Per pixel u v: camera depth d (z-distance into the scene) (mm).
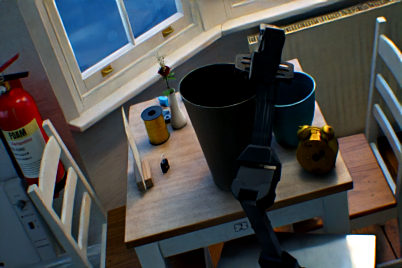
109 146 2264
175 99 1919
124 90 2189
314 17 2407
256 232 1303
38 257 2350
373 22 2371
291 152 1713
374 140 2138
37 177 2012
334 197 1603
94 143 2212
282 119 1648
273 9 2403
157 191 1731
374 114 2055
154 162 1849
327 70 2481
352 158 2069
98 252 2444
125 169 2356
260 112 1250
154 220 1634
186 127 1958
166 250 1661
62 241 1751
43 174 1753
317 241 1632
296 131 1676
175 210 1644
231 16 2431
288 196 1571
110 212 2180
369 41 2424
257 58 1243
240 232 1651
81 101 2120
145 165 1794
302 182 1600
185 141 1896
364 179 1971
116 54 2190
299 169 1645
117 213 2165
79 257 1795
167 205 1670
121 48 2213
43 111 2066
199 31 2397
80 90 2118
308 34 2372
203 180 1716
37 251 2336
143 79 2218
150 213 1662
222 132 1505
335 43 2407
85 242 1909
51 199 1746
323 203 1616
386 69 2504
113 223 2126
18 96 1890
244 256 1658
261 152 1231
